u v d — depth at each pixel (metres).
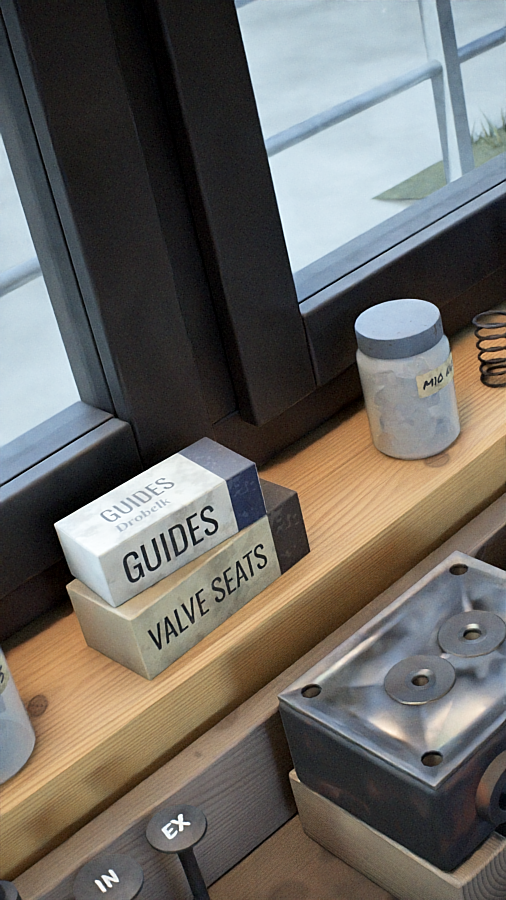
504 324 0.978
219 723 0.818
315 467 0.966
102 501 0.815
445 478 0.926
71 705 0.795
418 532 0.921
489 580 0.819
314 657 0.853
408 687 0.752
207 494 0.801
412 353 0.901
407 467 0.941
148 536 0.783
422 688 0.749
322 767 0.768
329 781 0.771
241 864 0.837
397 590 0.894
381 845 0.763
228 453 0.832
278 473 0.970
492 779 0.705
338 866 0.819
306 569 0.864
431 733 0.717
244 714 0.821
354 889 0.800
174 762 0.796
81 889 0.682
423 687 0.750
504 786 0.736
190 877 0.725
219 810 0.809
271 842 0.848
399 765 0.701
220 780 0.802
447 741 0.709
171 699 0.799
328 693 0.762
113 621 0.791
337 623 0.887
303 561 0.872
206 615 0.820
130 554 0.779
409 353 0.901
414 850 0.734
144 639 0.786
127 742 0.783
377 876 0.791
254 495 0.825
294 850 0.838
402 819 0.725
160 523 0.785
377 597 0.893
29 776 0.748
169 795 0.775
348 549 0.877
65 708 0.793
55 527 0.804
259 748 0.818
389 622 0.805
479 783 0.710
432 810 0.694
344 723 0.738
